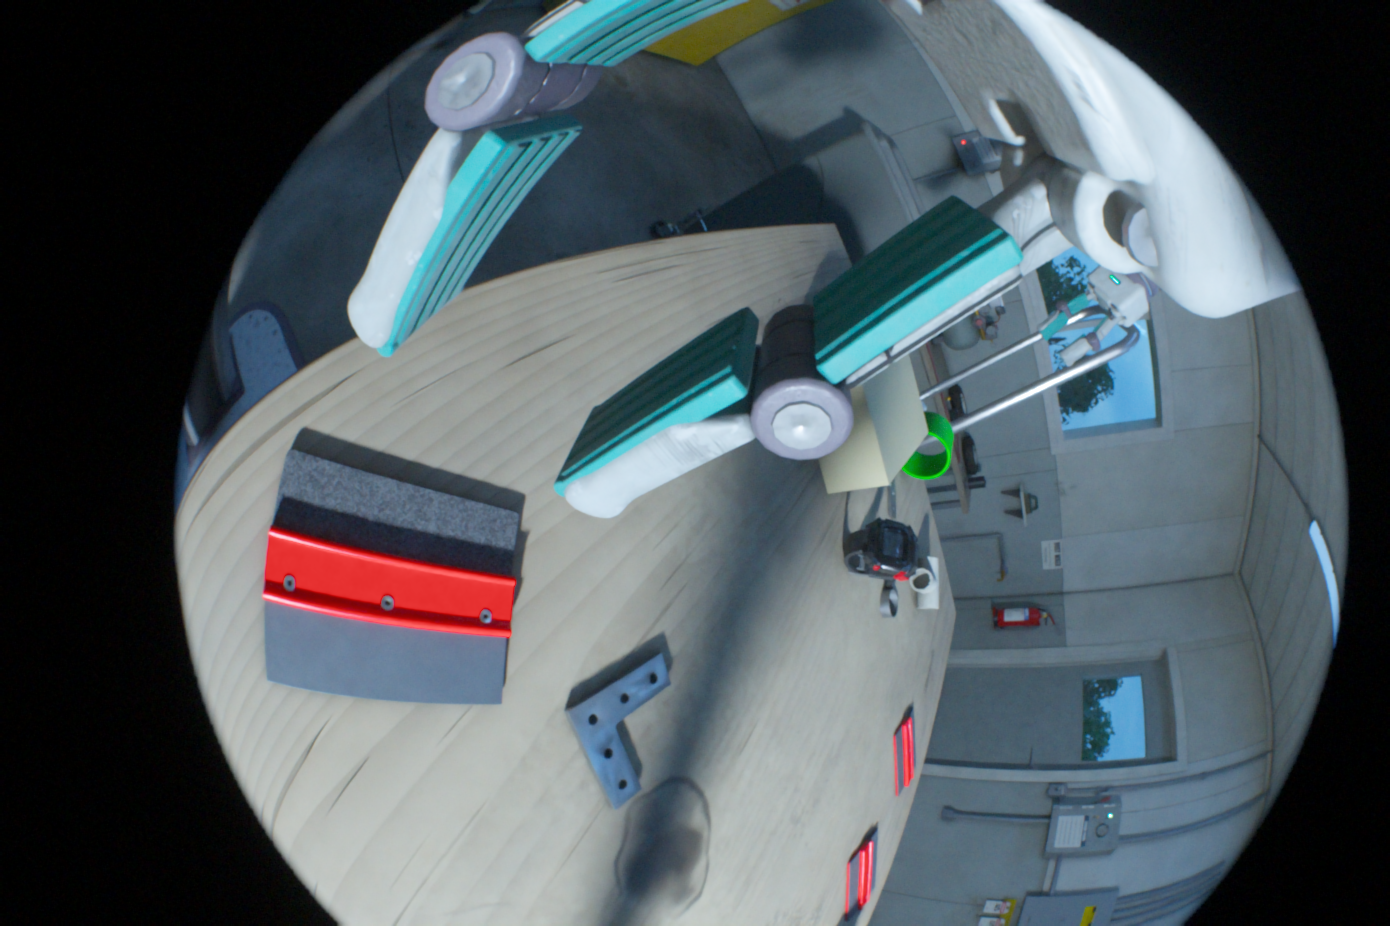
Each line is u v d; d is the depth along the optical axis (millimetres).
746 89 2029
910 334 50
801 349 61
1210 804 1170
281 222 342
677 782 220
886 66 1632
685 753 229
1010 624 3171
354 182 518
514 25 712
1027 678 2895
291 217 371
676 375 69
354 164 489
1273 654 1397
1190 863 941
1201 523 2286
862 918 406
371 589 111
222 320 131
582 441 81
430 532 134
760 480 317
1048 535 3037
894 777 498
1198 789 1334
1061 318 446
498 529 158
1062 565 3110
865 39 1532
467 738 136
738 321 70
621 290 224
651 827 200
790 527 344
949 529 3430
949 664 3335
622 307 224
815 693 352
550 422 185
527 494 174
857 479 382
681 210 1564
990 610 3502
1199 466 2112
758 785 277
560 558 184
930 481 3264
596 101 1170
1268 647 1506
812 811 331
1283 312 826
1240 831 716
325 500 101
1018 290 2204
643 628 218
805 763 329
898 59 1568
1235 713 1490
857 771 409
